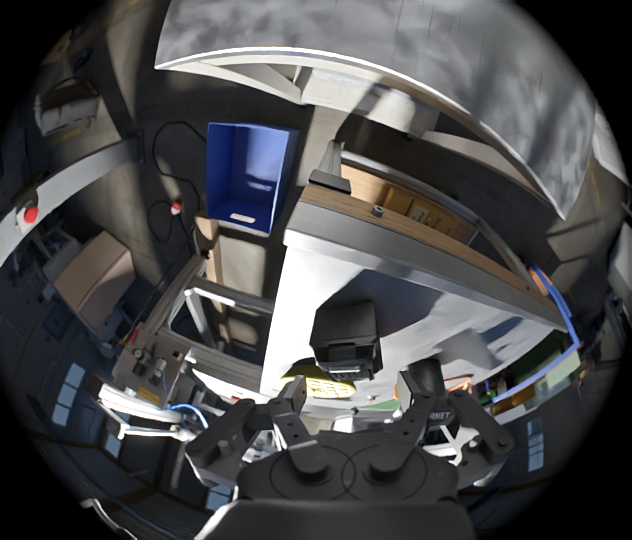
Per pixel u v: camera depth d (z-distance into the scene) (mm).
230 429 66
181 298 835
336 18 53
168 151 780
